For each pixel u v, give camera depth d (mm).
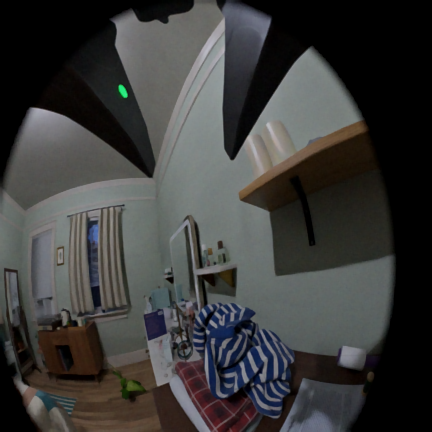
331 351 147
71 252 1225
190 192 921
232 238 583
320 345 196
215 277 742
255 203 300
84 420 363
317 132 124
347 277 125
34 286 672
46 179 591
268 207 332
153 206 2109
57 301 1023
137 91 599
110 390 960
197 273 693
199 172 773
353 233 96
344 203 112
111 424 518
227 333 211
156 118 1002
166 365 571
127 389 925
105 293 1505
